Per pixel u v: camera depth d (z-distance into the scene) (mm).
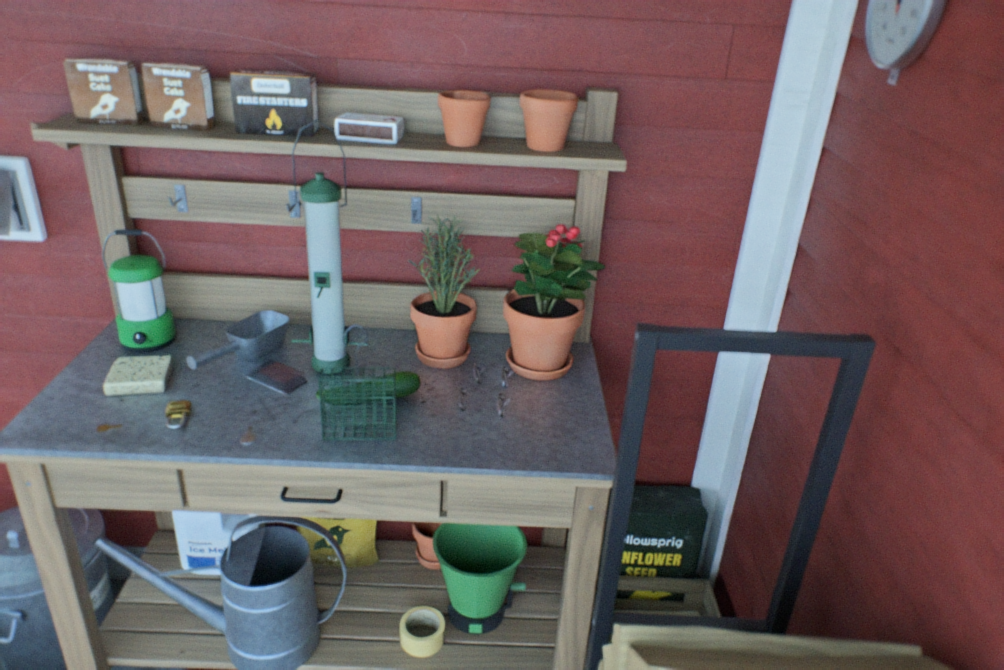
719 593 2053
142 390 1497
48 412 1434
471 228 1678
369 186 1677
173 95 1454
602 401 1560
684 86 1578
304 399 1513
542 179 1670
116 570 2195
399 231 1724
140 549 2158
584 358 1714
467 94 1501
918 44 1171
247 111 1457
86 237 1743
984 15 1055
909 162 1220
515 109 1538
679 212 1696
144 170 1666
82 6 1518
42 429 1387
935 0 1129
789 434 1636
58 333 1852
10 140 1634
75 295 1805
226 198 1651
